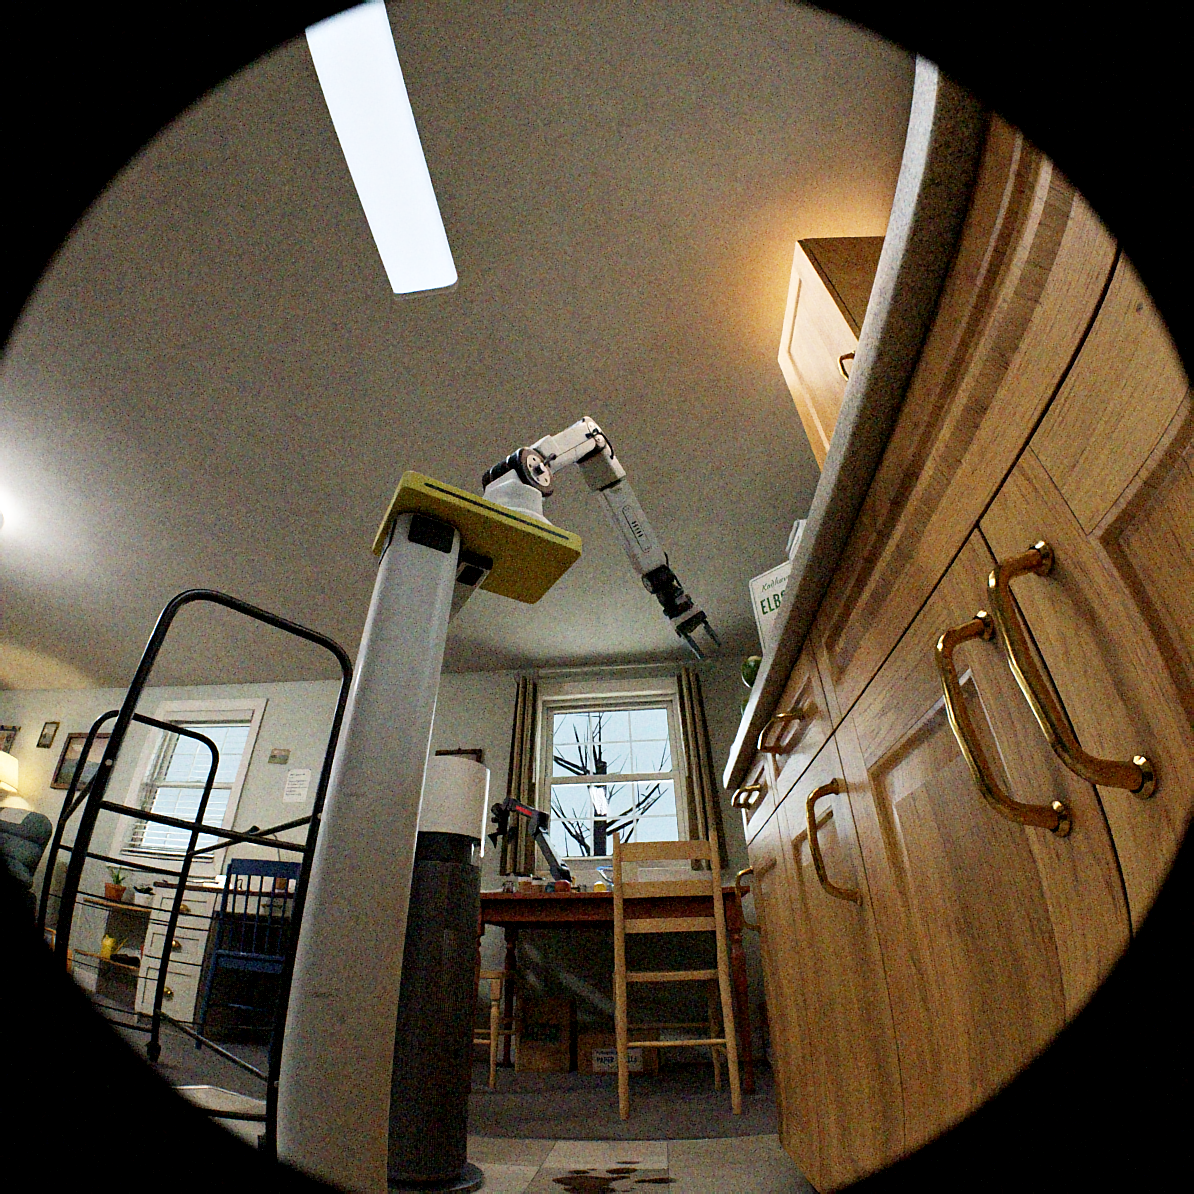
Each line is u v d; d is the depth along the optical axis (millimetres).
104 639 3440
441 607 662
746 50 1141
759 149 1342
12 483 2222
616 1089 1975
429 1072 1047
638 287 1675
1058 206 230
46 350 1695
